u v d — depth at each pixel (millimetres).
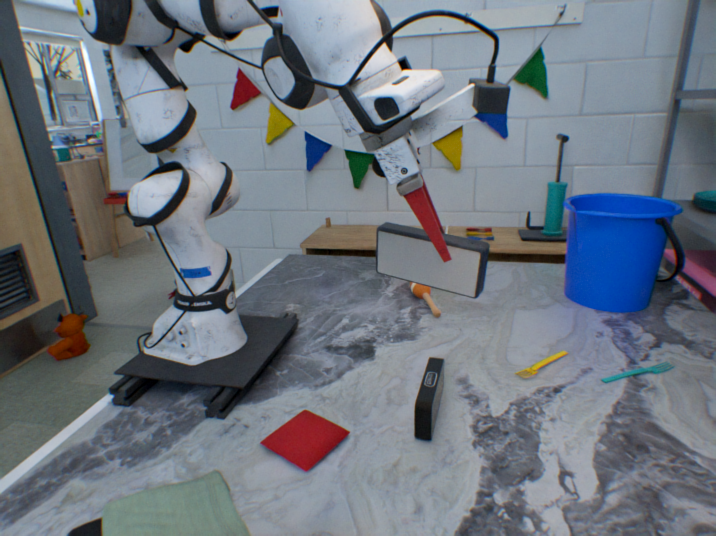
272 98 2071
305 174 2165
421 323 1169
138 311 3089
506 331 1110
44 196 2605
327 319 1215
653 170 1842
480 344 1056
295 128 2097
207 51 2059
